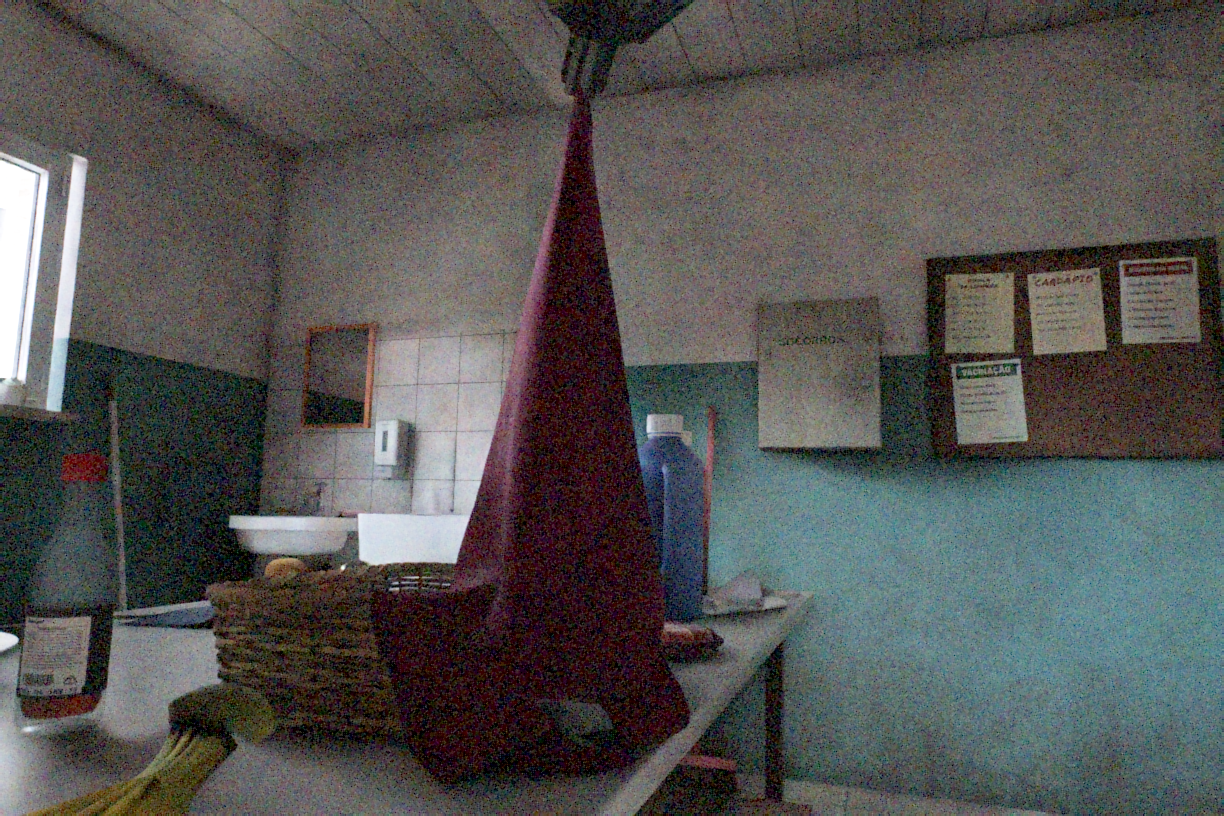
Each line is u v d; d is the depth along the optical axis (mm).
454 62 2990
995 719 2504
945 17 2642
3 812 362
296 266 3671
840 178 2875
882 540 2680
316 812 371
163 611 1021
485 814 374
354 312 3528
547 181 3280
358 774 425
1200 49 2535
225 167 3440
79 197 2830
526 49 2894
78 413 2792
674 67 2989
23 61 2631
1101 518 2472
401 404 3379
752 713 2754
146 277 3061
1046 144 2655
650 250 3089
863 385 2575
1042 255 2599
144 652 746
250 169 3577
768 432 2692
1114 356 2499
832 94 2921
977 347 2637
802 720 2697
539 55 2931
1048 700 2461
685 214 3059
